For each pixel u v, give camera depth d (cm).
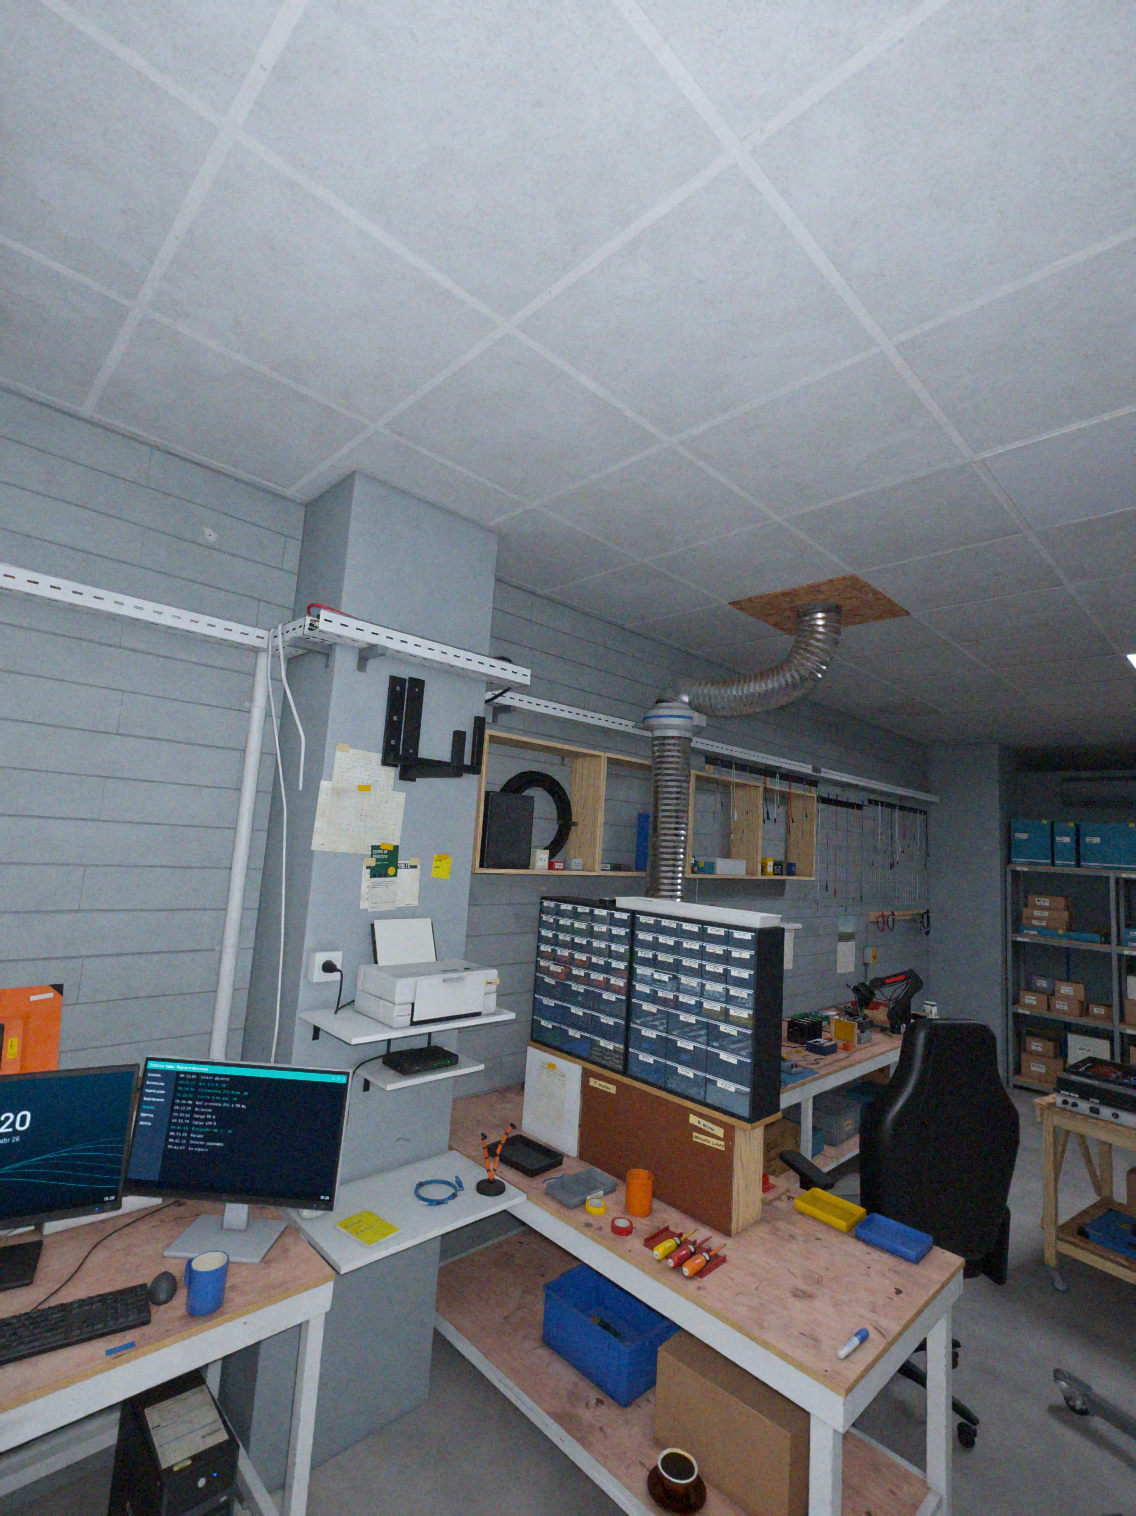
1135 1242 308.1
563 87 108.1
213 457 226.2
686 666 411.0
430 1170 225.6
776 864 446.3
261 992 225.8
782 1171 364.3
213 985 225.9
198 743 225.9
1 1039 179.1
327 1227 189.7
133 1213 190.2
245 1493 179.2
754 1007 201.9
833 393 175.1
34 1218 164.4
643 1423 203.5
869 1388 152.3
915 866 642.4
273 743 242.5
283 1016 212.1
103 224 139.2
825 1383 146.6
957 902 640.5
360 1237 184.7
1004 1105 237.1
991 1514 204.1
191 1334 148.7
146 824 214.8
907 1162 227.5
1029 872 794.6
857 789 564.3
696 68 104.5
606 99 109.5
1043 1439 232.4
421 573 242.4
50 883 197.7
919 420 183.4
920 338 154.9
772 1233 201.5
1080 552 252.3
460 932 247.3
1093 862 591.4
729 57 102.7
